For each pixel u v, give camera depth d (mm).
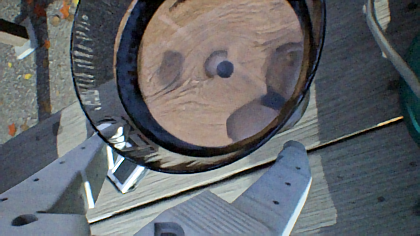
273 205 73
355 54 218
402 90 193
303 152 99
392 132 208
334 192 223
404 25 205
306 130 232
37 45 1503
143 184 295
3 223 50
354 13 218
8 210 67
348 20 220
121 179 276
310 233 230
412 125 185
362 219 215
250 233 51
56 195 74
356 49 218
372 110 213
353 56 218
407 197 204
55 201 72
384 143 210
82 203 88
